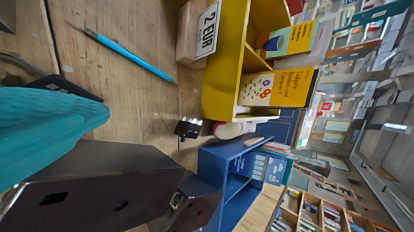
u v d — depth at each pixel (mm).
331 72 9304
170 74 231
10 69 115
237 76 222
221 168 280
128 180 102
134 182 107
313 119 1788
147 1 179
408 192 3027
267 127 2019
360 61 10750
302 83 295
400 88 3986
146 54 194
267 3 305
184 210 167
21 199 64
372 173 3846
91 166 98
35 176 71
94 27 147
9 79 115
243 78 368
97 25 149
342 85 11650
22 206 65
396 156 3790
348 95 8790
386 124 3672
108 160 117
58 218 76
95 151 130
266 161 360
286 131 1820
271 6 313
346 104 11647
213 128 329
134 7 170
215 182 301
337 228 1888
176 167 148
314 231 1797
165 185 133
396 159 3752
